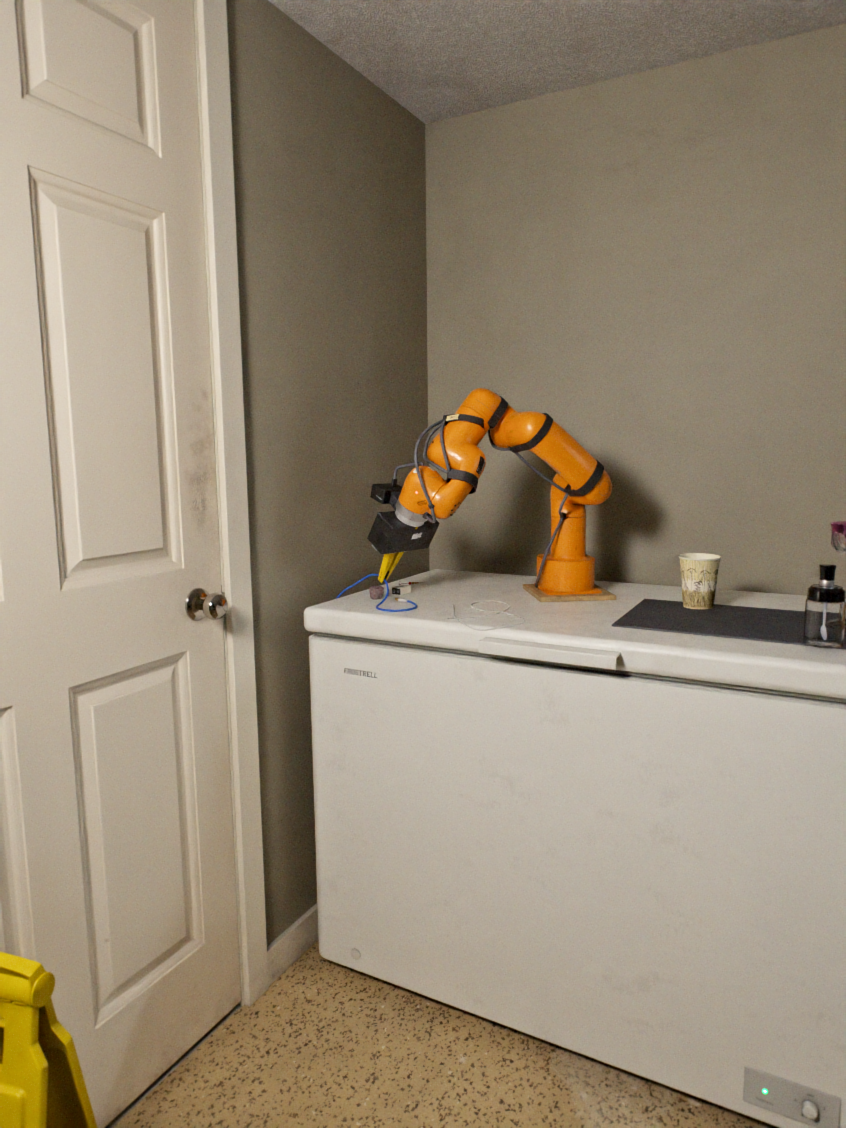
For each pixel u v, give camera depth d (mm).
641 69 1860
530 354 2096
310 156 1711
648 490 1992
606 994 1443
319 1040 1569
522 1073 1480
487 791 1509
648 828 1362
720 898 1317
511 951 1530
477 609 1621
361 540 1986
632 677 1355
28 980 856
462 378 2201
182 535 1438
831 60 1685
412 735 1577
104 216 1257
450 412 2233
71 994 1277
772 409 1829
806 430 1801
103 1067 1344
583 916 1445
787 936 1272
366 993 1704
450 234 2162
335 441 1858
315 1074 1483
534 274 2062
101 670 1293
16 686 1158
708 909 1329
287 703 1749
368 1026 1606
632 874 1388
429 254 2201
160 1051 1462
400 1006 1663
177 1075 1484
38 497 1173
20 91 1111
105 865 1326
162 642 1409
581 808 1419
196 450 1457
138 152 1300
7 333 1115
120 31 1258
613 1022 1443
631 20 1647
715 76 1797
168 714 1435
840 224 1716
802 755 1225
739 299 1833
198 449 1461
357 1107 1407
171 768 1449
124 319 1297
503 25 1661
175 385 1401
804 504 1823
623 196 1929
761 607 1617
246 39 1512
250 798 1628
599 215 1962
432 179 2167
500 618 1536
